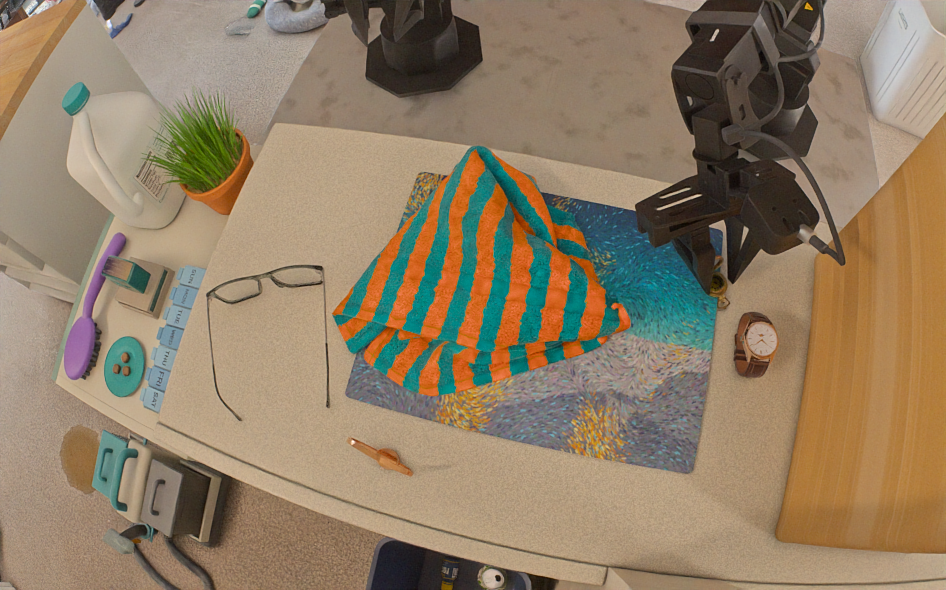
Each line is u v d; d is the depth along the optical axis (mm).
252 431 489
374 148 607
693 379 500
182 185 622
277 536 1273
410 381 495
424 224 533
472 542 452
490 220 496
